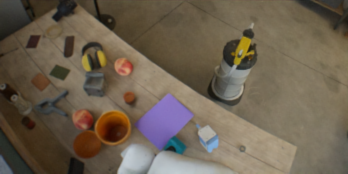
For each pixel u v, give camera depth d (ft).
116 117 2.521
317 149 5.672
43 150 1.971
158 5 8.603
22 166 1.497
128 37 6.992
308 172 5.071
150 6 8.429
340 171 5.216
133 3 8.273
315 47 9.194
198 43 7.719
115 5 7.896
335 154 5.630
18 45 2.878
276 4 10.886
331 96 7.356
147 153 1.500
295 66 8.082
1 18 3.033
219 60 7.402
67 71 2.940
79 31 3.600
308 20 10.571
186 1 9.267
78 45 3.379
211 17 8.939
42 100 2.377
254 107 6.354
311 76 7.883
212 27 8.522
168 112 3.026
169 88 3.376
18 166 1.412
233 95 6.266
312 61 8.504
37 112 2.288
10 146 1.626
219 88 6.116
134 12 7.933
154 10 8.328
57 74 2.832
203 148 2.784
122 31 7.096
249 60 5.122
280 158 2.926
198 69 6.887
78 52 3.279
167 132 2.786
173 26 7.992
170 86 3.410
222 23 8.846
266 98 6.709
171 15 8.392
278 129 5.954
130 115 2.840
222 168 1.332
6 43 2.793
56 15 3.475
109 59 3.407
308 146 5.702
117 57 3.491
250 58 5.152
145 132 2.683
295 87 7.321
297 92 7.174
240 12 9.679
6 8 3.087
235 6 9.907
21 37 3.010
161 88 3.331
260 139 3.108
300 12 10.912
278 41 8.902
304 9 11.217
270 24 9.594
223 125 3.146
